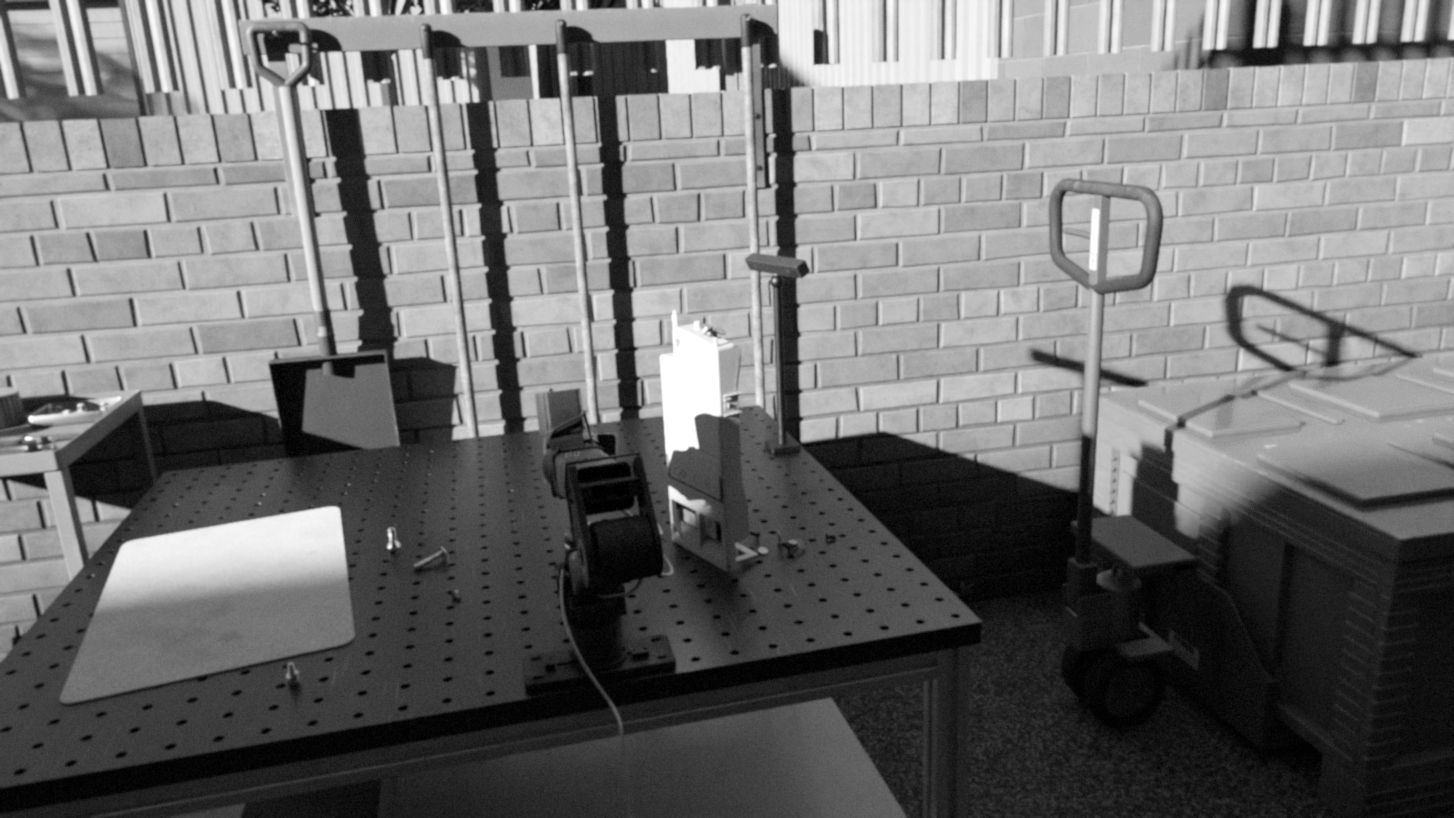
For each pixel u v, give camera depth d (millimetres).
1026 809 2080
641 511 1085
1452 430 2279
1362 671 1924
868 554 1605
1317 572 2051
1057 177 2658
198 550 1738
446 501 1915
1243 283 2850
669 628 1405
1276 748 2175
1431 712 1970
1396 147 2841
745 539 1683
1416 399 2509
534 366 2512
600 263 2480
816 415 2701
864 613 1421
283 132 2258
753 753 1911
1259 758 2203
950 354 2727
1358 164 2826
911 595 1466
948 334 2712
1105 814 2055
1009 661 2627
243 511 1914
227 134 2242
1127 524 2361
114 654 1402
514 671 1315
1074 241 2714
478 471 2070
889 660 1376
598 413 2519
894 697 2493
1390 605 1843
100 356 2309
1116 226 2728
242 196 2281
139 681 1329
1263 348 2918
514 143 2367
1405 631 1865
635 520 1047
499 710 1247
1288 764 2179
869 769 1850
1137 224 2740
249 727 1219
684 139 2446
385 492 1977
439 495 1947
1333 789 2025
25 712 1274
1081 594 2265
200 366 2356
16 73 2178
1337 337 2965
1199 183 2749
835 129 2512
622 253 2483
